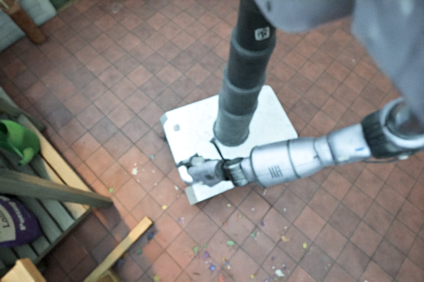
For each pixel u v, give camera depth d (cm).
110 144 151.6
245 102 83.4
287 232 135.1
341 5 24.3
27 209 110.8
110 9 193.2
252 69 67.2
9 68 170.9
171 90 166.7
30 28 165.1
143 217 136.4
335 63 178.3
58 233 112.4
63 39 181.2
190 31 186.2
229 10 195.2
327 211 139.7
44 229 112.9
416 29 13.8
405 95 20.3
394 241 134.4
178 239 132.6
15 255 108.7
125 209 137.7
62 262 127.0
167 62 175.2
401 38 15.9
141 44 180.7
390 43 17.7
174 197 140.8
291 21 28.2
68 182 121.2
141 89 166.5
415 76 16.9
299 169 66.9
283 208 139.8
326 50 182.5
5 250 109.1
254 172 72.0
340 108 164.5
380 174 148.3
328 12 24.8
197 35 184.9
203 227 135.2
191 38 183.7
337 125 159.8
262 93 135.1
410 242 134.3
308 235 134.7
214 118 128.9
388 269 129.1
